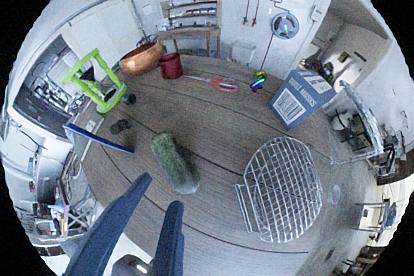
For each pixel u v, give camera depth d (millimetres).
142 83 329
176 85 302
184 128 231
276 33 711
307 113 145
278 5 436
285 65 1147
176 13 869
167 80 319
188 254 113
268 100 264
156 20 1097
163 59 278
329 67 1537
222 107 254
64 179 721
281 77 1373
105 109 267
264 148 202
